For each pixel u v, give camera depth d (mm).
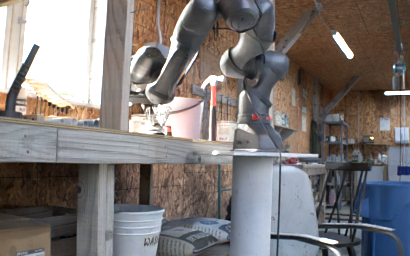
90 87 2806
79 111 2578
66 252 1748
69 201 2497
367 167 2444
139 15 3123
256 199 1489
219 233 2205
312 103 8034
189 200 3804
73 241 1788
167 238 1904
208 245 1961
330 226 2167
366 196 2745
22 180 2185
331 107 7965
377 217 2686
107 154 1227
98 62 2788
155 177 3325
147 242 1586
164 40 3433
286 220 2073
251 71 1546
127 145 1312
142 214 1553
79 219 1299
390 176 8308
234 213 1522
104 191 1292
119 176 2929
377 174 8434
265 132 1466
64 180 2463
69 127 1090
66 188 2477
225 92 4486
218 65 4306
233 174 1545
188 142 1652
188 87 3787
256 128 1484
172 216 3548
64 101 1883
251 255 1478
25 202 2200
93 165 1284
